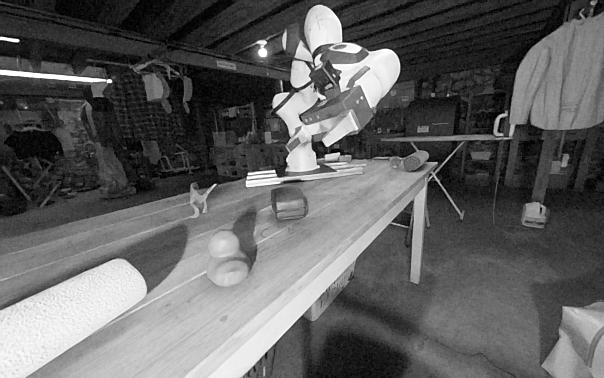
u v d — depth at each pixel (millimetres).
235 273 357
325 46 637
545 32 2665
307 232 556
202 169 7030
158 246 538
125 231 641
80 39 2036
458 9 2365
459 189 3445
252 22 2525
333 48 498
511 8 2403
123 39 2266
